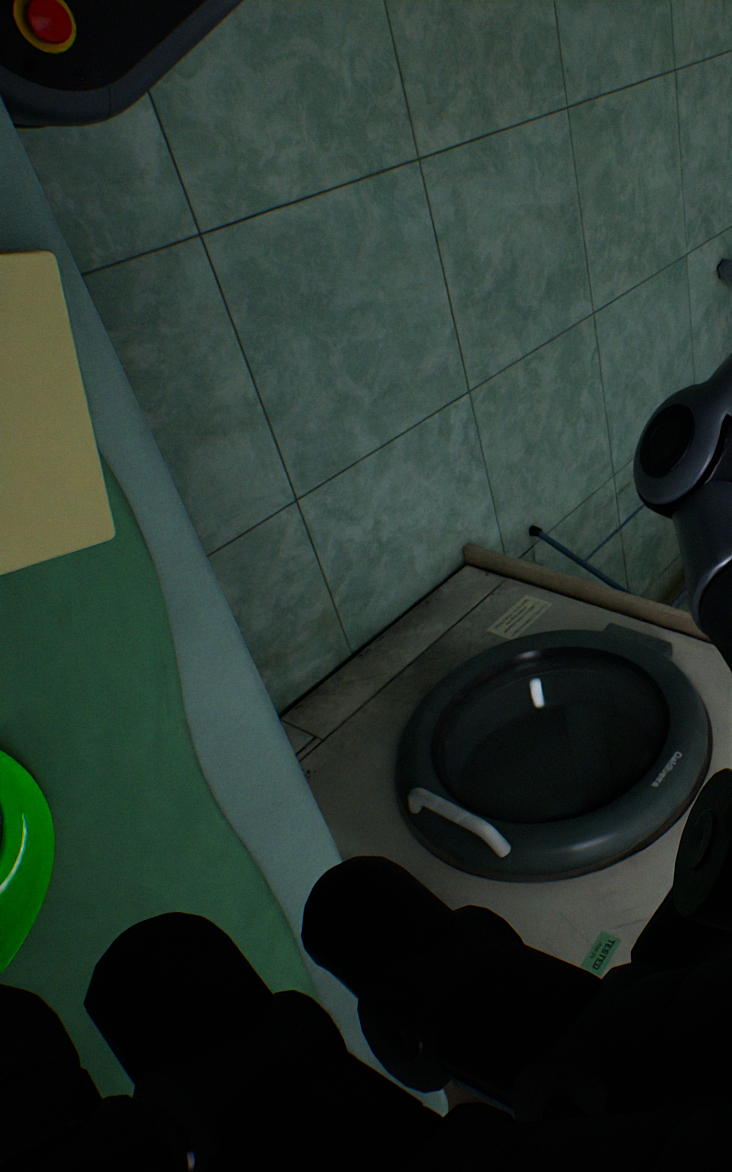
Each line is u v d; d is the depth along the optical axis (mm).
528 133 1640
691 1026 91
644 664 1421
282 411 1337
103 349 258
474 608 1647
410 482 1596
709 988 93
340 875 120
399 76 1372
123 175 1072
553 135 1699
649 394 2222
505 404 1766
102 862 295
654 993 98
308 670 1499
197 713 313
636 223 2000
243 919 351
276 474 1354
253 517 1338
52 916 284
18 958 278
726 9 2105
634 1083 93
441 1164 83
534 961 112
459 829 1188
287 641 1447
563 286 1832
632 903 1132
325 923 116
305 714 1453
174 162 1120
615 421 2119
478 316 1642
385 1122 91
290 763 356
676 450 598
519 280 1714
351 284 1388
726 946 111
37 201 236
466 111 1502
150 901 314
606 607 1625
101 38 791
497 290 1669
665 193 2070
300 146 1259
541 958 113
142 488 277
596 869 1185
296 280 1304
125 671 285
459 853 1182
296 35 1215
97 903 297
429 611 1645
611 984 109
